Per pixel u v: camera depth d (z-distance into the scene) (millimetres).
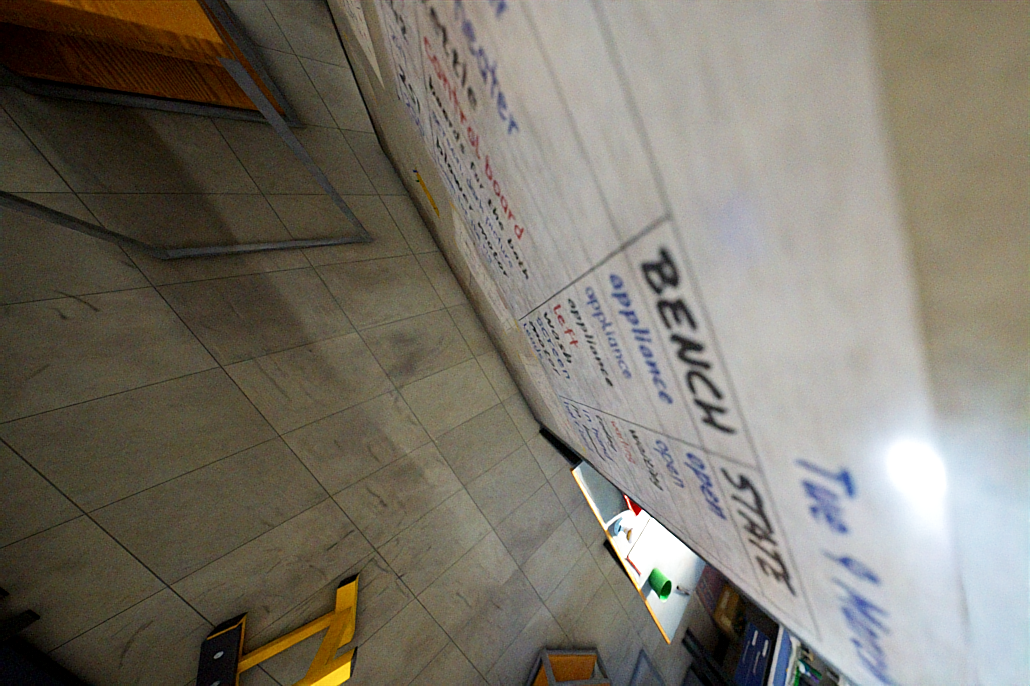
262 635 827
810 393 157
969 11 78
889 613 189
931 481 130
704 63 122
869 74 89
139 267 765
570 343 438
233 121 914
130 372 737
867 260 111
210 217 858
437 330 1245
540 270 391
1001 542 130
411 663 1046
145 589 714
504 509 1346
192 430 790
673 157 155
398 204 1204
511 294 583
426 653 1079
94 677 659
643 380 306
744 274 155
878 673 228
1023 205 85
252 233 912
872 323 119
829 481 176
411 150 737
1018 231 88
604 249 247
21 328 652
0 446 622
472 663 1178
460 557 1196
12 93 679
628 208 200
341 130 1102
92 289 716
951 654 166
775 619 351
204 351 820
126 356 736
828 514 189
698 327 202
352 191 1102
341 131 1102
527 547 1399
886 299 112
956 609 150
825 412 156
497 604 1272
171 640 729
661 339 244
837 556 202
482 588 1239
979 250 96
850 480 164
